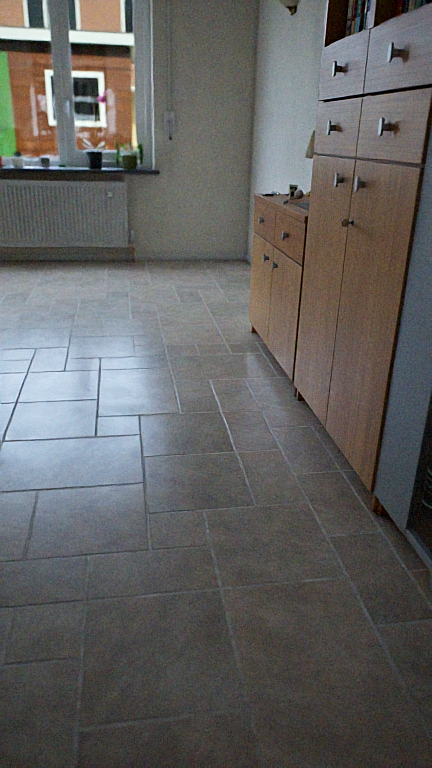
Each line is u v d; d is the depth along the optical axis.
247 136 4.877
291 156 3.822
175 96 4.673
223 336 3.249
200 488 1.850
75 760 1.042
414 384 1.454
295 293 2.392
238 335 3.272
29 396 2.451
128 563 1.520
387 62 1.516
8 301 3.785
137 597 1.411
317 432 2.223
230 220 5.126
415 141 1.389
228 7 4.489
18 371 2.700
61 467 1.943
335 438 1.996
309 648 1.283
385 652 1.280
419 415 1.435
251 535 1.640
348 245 1.819
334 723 1.121
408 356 1.479
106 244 4.930
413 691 1.191
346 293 1.850
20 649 1.259
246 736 1.091
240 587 1.452
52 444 2.083
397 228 1.495
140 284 4.303
